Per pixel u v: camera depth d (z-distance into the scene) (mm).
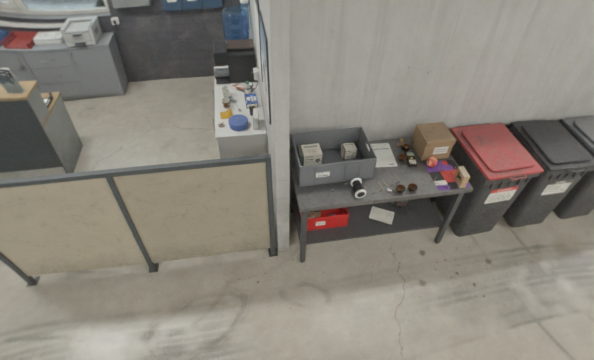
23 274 2936
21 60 4434
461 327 2979
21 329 2807
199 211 2809
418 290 3205
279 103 2297
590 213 3899
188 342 2811
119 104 4928
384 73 2940
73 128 4099
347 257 3408
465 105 3333
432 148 3103
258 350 2798
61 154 3758
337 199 2835
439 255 3465
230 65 3651
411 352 2828
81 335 2785
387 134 3406
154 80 5368
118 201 2568
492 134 3280
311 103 3010
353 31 2645
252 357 2759
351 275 3281
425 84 3089
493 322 3012
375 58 2831
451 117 3405
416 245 3534
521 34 2902
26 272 2944
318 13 2508
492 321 3018
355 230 3354
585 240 3637
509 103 3414
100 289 3070
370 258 3411
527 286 3255
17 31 4529
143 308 2981
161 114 4804
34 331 2795
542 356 2816
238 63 3652
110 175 2394
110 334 2808
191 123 4697
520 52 3026
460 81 3133
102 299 3008
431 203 3622
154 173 2469
